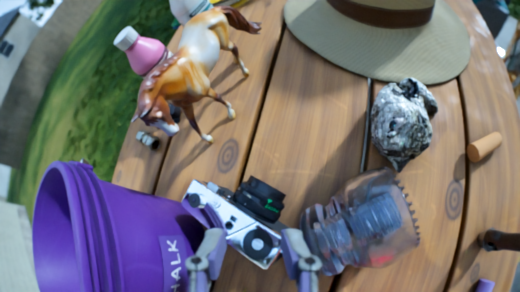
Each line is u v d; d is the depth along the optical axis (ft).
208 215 0.605
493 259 0.368
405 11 0.590
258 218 0.597
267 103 0.907
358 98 0.767
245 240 0.547
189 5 0.867
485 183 0.473
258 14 1.117
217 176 0.895
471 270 0.411
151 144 1.011
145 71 0.871
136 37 0.750
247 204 0.602
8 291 2.737
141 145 1.140
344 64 0.800
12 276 3.598
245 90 0.969
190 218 0.815
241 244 0.546
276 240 0.518
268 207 0.604
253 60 1.009
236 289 0.730
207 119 1.001
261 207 0.597
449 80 0.622
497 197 0.430
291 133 0.830
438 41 0.640
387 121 0.486
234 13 0.765
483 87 0.536
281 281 0.685
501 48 1.984
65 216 0.606
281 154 0.821
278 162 0.817
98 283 0.292
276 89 0.911
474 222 0.462
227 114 0.966
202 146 0.967
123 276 0.359
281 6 1.075
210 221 0.597
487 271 0.367
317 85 0.846
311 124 0.811
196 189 0.644
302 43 0.936
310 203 0.732
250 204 0.600
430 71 0.654
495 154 0.469
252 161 0.857
